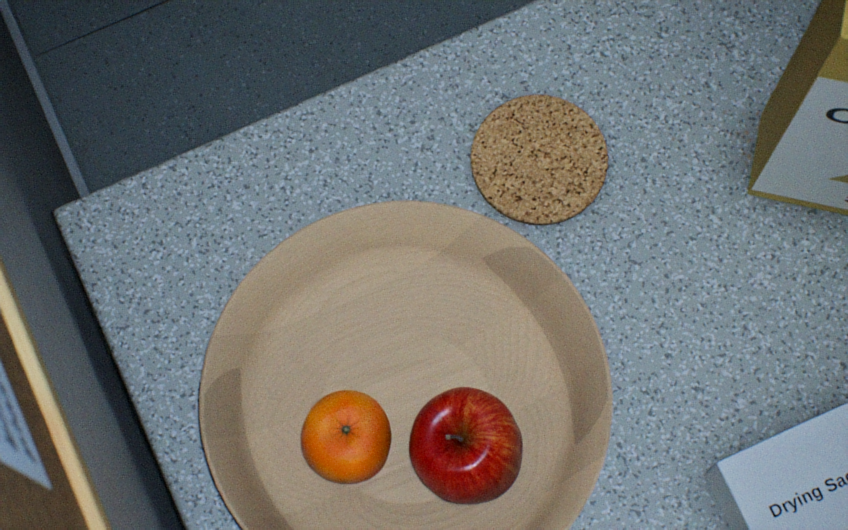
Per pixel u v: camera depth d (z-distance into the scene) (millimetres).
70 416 883
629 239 1153
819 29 985
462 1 2022
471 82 1190
